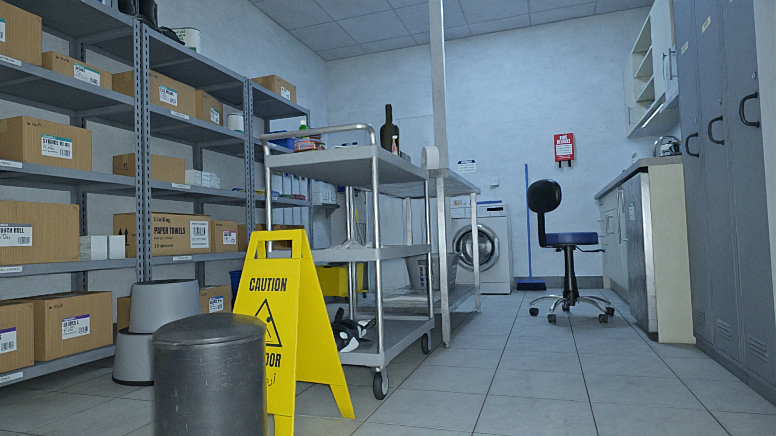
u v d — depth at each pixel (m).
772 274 1.320
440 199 2.384
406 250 1.869
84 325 2.116
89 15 2.324
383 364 1.566
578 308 3.429
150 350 1.903
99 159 2.697
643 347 2.220
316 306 1.408
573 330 2.664
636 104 4.042
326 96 5.594
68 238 2.036
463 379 1.823
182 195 3.198
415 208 4.744
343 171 1.891
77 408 1.647
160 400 1.001
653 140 4.476
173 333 0.999
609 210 3.912
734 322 1.694
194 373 0.978
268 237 1.391
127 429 1.440
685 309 2.274
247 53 4.117
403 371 1.962
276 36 4.587
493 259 4.339
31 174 1.991
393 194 3.361
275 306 1.310
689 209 2.160
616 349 2.201
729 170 1.671
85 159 2.155
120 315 2.523
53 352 1.975
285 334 1.270
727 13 1.620
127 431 1.424
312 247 4.094
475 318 3.167
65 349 2.026
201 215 2.857
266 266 1.363
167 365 0.990
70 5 2.223
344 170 1.865
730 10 1.594
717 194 1.799
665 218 2.311
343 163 1.696
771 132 1.285
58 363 1.950
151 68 2.984
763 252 1.438
